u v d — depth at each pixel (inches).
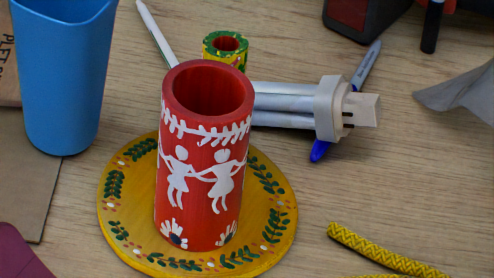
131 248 30.65
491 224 33.15
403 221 32.85
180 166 29.59
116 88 35.45
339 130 33.59
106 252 30.83
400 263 31.10
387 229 32.56
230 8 38.90
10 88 34.29
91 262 30.53
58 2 32.83
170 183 30.05
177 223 30.48
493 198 33.91
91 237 31.13
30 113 32.27
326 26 38.61
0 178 32.06
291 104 33.91
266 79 36.53
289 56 37.46
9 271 28.44
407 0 39.23
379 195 33.47
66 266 30.33
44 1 32.64
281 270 31.07
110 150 33.54
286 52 37.59
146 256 30.52
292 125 34.24
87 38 30.60
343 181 33.71
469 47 38.90
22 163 32.57
